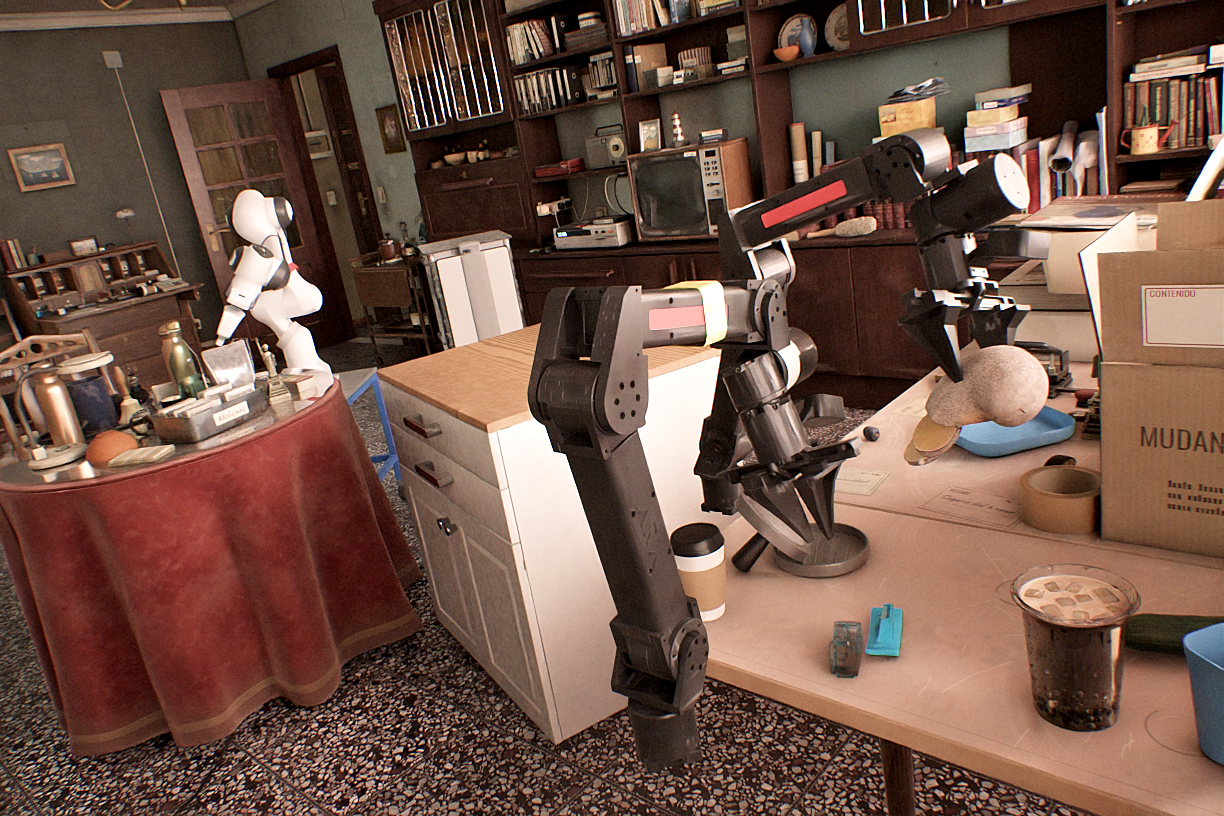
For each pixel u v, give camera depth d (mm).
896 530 1185
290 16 6289
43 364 2328
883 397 3686
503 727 2146
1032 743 785
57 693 2391
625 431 711
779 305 891
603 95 4348
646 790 1865
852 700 881
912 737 834
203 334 6815
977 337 987
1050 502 1100
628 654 833
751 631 1023
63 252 5927
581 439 739
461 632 2490
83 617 2180
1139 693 821
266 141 6663
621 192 4806
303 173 6896
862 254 3501
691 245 4094
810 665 945
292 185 6811
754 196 4266
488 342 2566
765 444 912
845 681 910
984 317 982
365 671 2489
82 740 2260
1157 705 802
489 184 5038
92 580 2173
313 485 2382
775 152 3911
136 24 6293
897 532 1179
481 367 2293
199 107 6352
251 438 2204
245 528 2199
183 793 2117
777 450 908
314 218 6992
